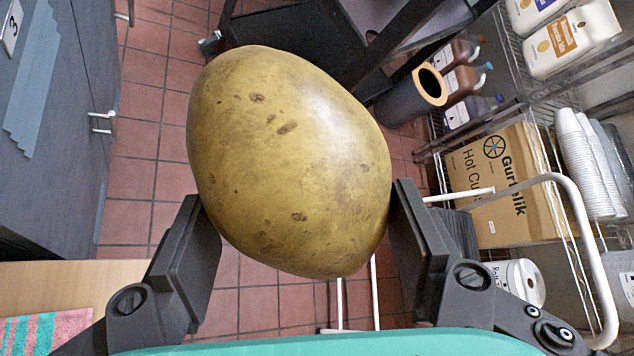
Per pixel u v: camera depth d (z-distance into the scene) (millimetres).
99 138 744
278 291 1216
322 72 106
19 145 298
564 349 75
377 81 1570
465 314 78
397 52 901
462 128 1524
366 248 112
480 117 1444
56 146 417
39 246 399
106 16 668
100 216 871
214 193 100
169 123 1227
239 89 94
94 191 754
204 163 98
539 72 1317
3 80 256
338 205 96
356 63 889
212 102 96
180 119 1252
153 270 93
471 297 82
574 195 763
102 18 629
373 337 61
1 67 251
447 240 105
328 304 1293
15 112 275
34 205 358
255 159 93
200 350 61
